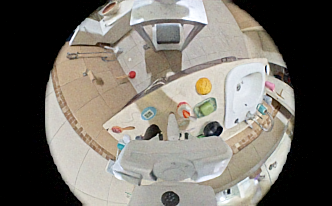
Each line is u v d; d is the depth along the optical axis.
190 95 0.303
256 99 0.292
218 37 0.577
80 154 0.152
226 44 0.619
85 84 0.296
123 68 0.886
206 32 0.566
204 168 0.064
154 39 0.592
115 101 0.636
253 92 0.322
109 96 0.567
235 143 0.345
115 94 0.657
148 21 0.154
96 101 0.406
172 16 0.138
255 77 0.246
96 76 0.416
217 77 0.253
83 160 0.154
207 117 0.374
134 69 0.920
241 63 0.191
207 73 0.247
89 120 0.310
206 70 0.240
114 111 0.590
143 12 0.104
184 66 0.930
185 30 0.591
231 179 0.191
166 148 0.112
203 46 0.725
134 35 0.595
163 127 0.406
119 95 0.718
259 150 0.175
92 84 0.372
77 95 0.222
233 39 0.507
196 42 0.699
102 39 0.315
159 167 0.075
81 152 0.166
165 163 0.073
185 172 0.076
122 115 0.355
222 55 0.760
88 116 0.308
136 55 0.799
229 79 0.232
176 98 0.311
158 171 0.078
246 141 0.294
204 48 0.743
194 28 0.230
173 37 0.525
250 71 0.184
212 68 0.233
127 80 0.950
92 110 0.354
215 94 0.298
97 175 0.185
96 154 0.270
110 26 0.217
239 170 0.199
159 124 0.392
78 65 0.181
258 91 0.268
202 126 0.412
